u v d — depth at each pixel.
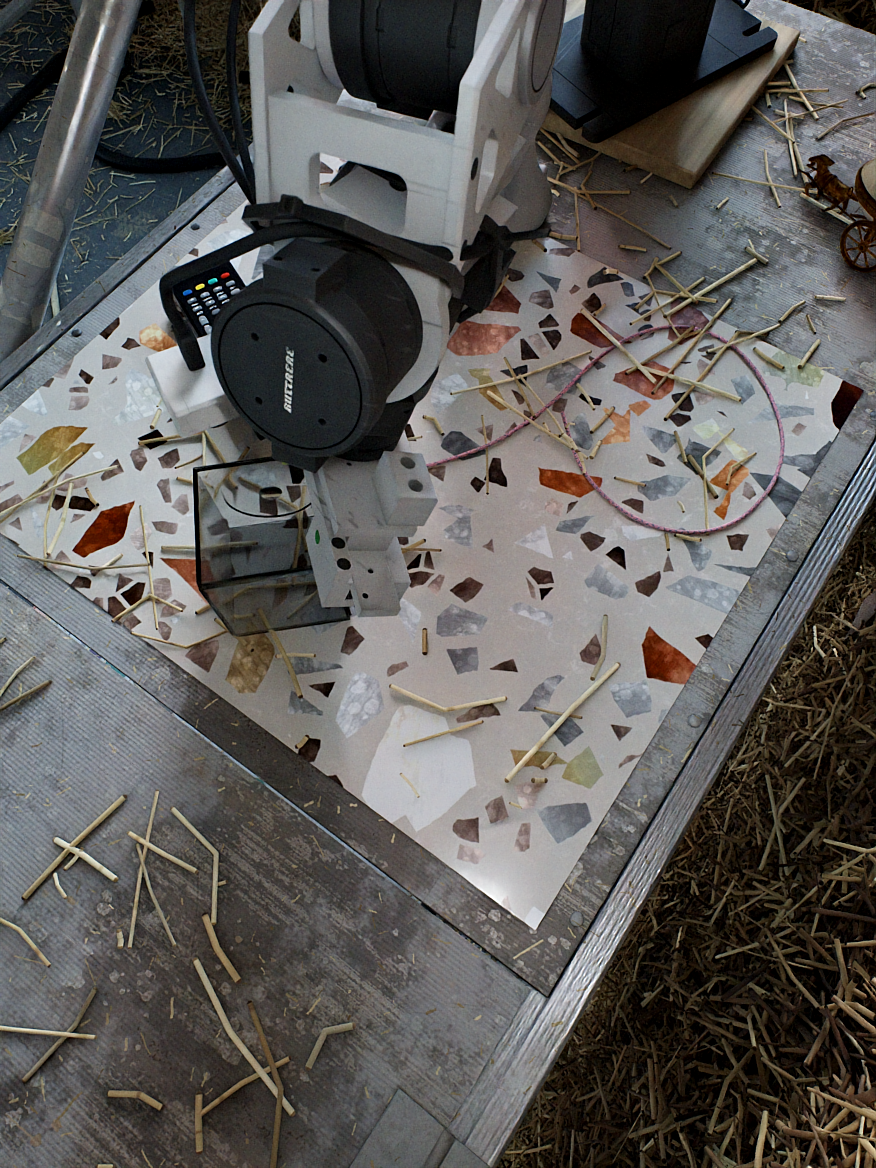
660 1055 0.814
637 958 1.026
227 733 0.484
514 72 0.259
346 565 0.368
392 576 0.389
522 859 0.450
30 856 0.457
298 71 0.271
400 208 0.298
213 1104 0.403
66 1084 0.411
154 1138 0.401
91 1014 0.424
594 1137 0.845
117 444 0.570
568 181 0.668
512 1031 0.426
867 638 0.865
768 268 0.625
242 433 0.572
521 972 0.428
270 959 0.433
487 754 0.475
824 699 0.950
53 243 0.664
